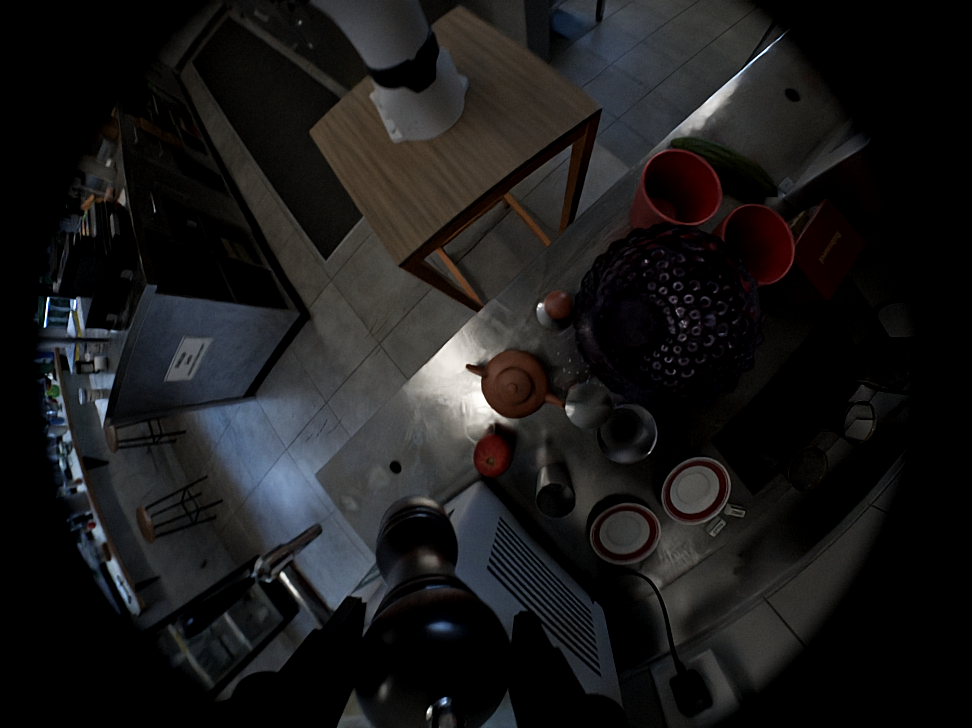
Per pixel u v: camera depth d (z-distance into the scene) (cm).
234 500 182.8
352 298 152.4
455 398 43.8
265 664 147.0
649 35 111.9
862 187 20.4
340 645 5.4
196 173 155.0
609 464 38.3
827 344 29.4
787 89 29.9
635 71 114.9
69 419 129.5
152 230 86.4
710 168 26.4
